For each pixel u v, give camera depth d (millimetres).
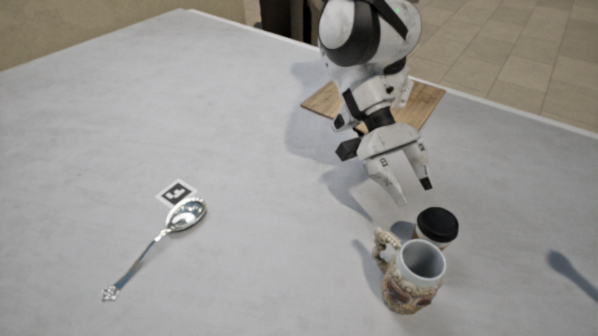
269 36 1252
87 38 1883
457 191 676
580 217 628
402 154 760
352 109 530
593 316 493
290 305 506
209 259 563
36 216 630
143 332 477
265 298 514
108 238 594
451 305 506
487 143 788
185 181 698
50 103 916
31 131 824
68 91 963
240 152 765
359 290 523
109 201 658
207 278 538
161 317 493
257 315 495
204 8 2457
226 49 1169
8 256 568
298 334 475
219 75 1032
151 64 1086
